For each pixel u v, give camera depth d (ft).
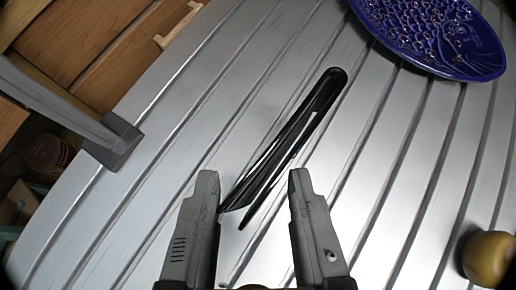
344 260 0.305
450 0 1.178
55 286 0.829
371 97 1.074
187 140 1.017
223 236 0.897
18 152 3.255
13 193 2.456
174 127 1.036
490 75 0.996
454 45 1.128
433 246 0.872
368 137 1.017
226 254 0.877
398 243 0.880
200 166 1.022
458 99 1.115
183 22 1.711
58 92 1.348
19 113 1.113
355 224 0.906
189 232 0.346
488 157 0.980
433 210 0.915
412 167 0.972
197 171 1.015
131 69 1.673
